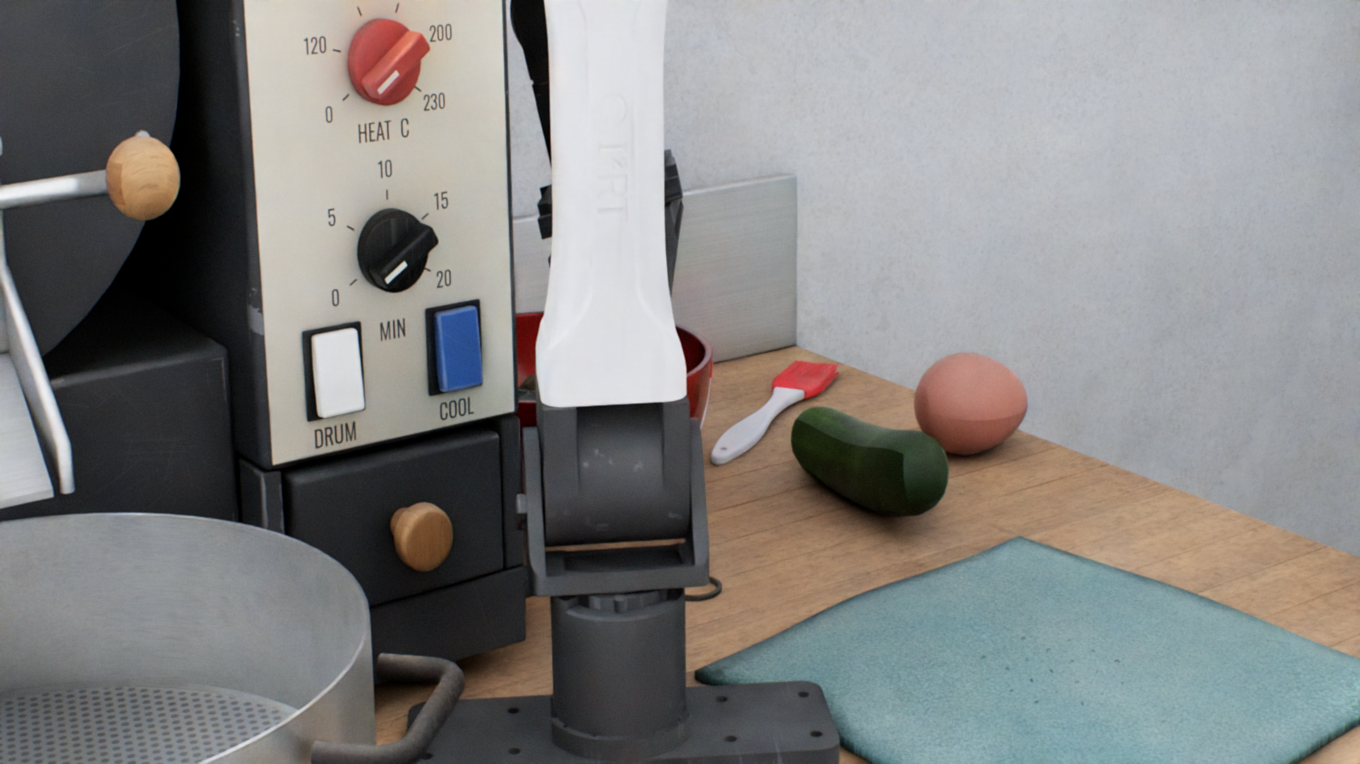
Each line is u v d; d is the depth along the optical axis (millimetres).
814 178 1568
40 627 874
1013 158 1688
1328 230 1952
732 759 897
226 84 887
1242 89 1840
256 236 894
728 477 1291
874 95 1587
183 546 866
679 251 1489
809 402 1436
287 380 916
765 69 1520
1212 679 988
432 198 941
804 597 1105
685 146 1491
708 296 1513
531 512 890
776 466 1308
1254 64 1843
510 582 1011
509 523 1004
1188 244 1837
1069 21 1696
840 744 938
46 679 880
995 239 1694
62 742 832
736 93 1509
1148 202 1796
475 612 1002
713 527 1207
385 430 950
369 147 917
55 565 869
